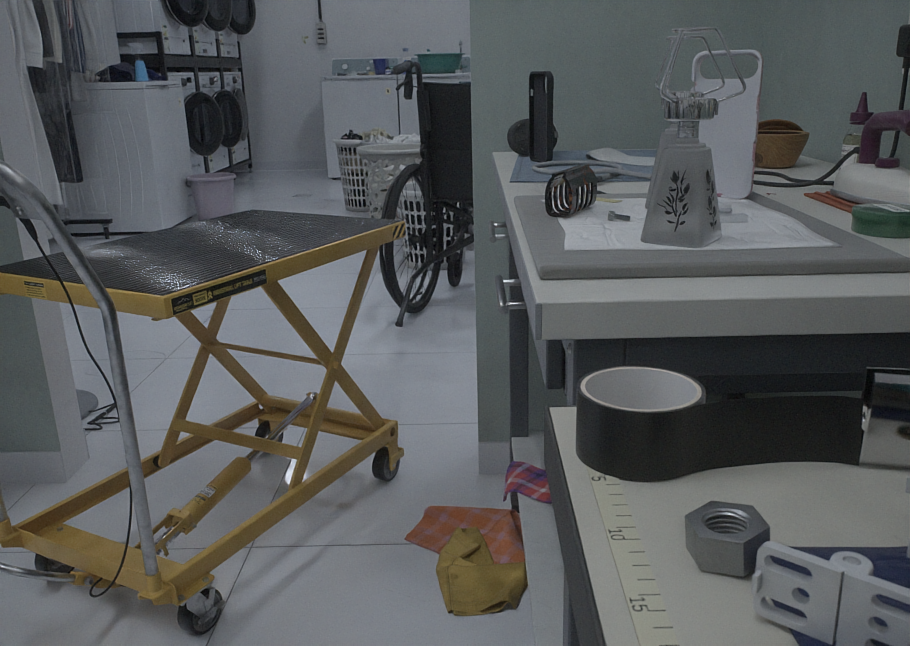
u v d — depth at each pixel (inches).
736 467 16.69
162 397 100.37
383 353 114.40
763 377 32.65
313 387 102.56
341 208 237.02
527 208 35.62
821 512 14.96
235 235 67.87
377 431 75.85
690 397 17.24
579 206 33.88
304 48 321.12
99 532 70.88
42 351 75.89
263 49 321.13
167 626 58.60
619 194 38.99
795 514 14.91
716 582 13.00
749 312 23.24
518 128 59.75
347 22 318.26
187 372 108.64
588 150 63.81
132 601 61.47
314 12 317.05
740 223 31.15
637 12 67.00
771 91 66.02
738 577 13.11
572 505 15.44
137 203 200.47
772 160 50.56
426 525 70.67
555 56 68.02
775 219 31.71
